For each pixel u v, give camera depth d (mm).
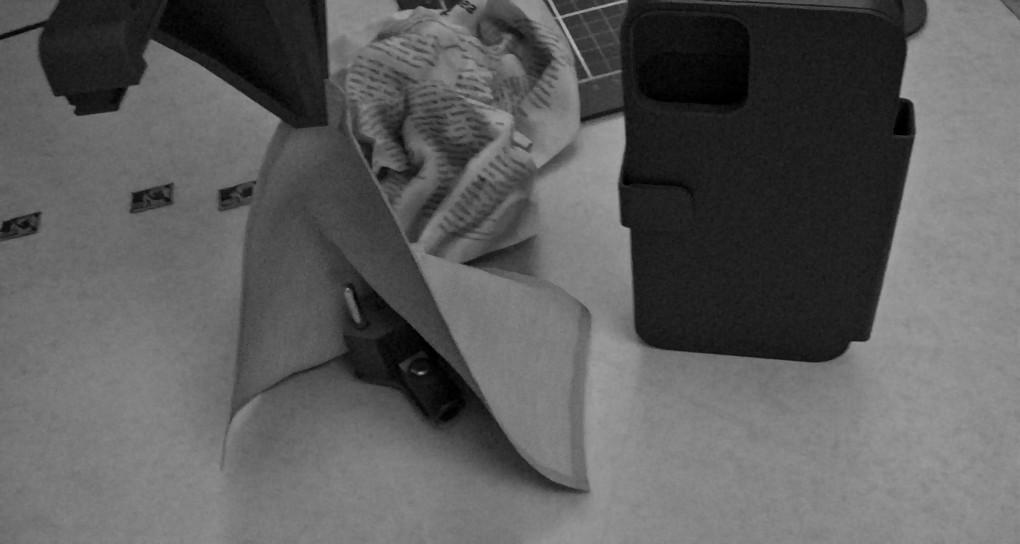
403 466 365
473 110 396
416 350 378
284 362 380
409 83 433
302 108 288
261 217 314
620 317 397
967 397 358
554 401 370
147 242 448
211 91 511
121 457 378
